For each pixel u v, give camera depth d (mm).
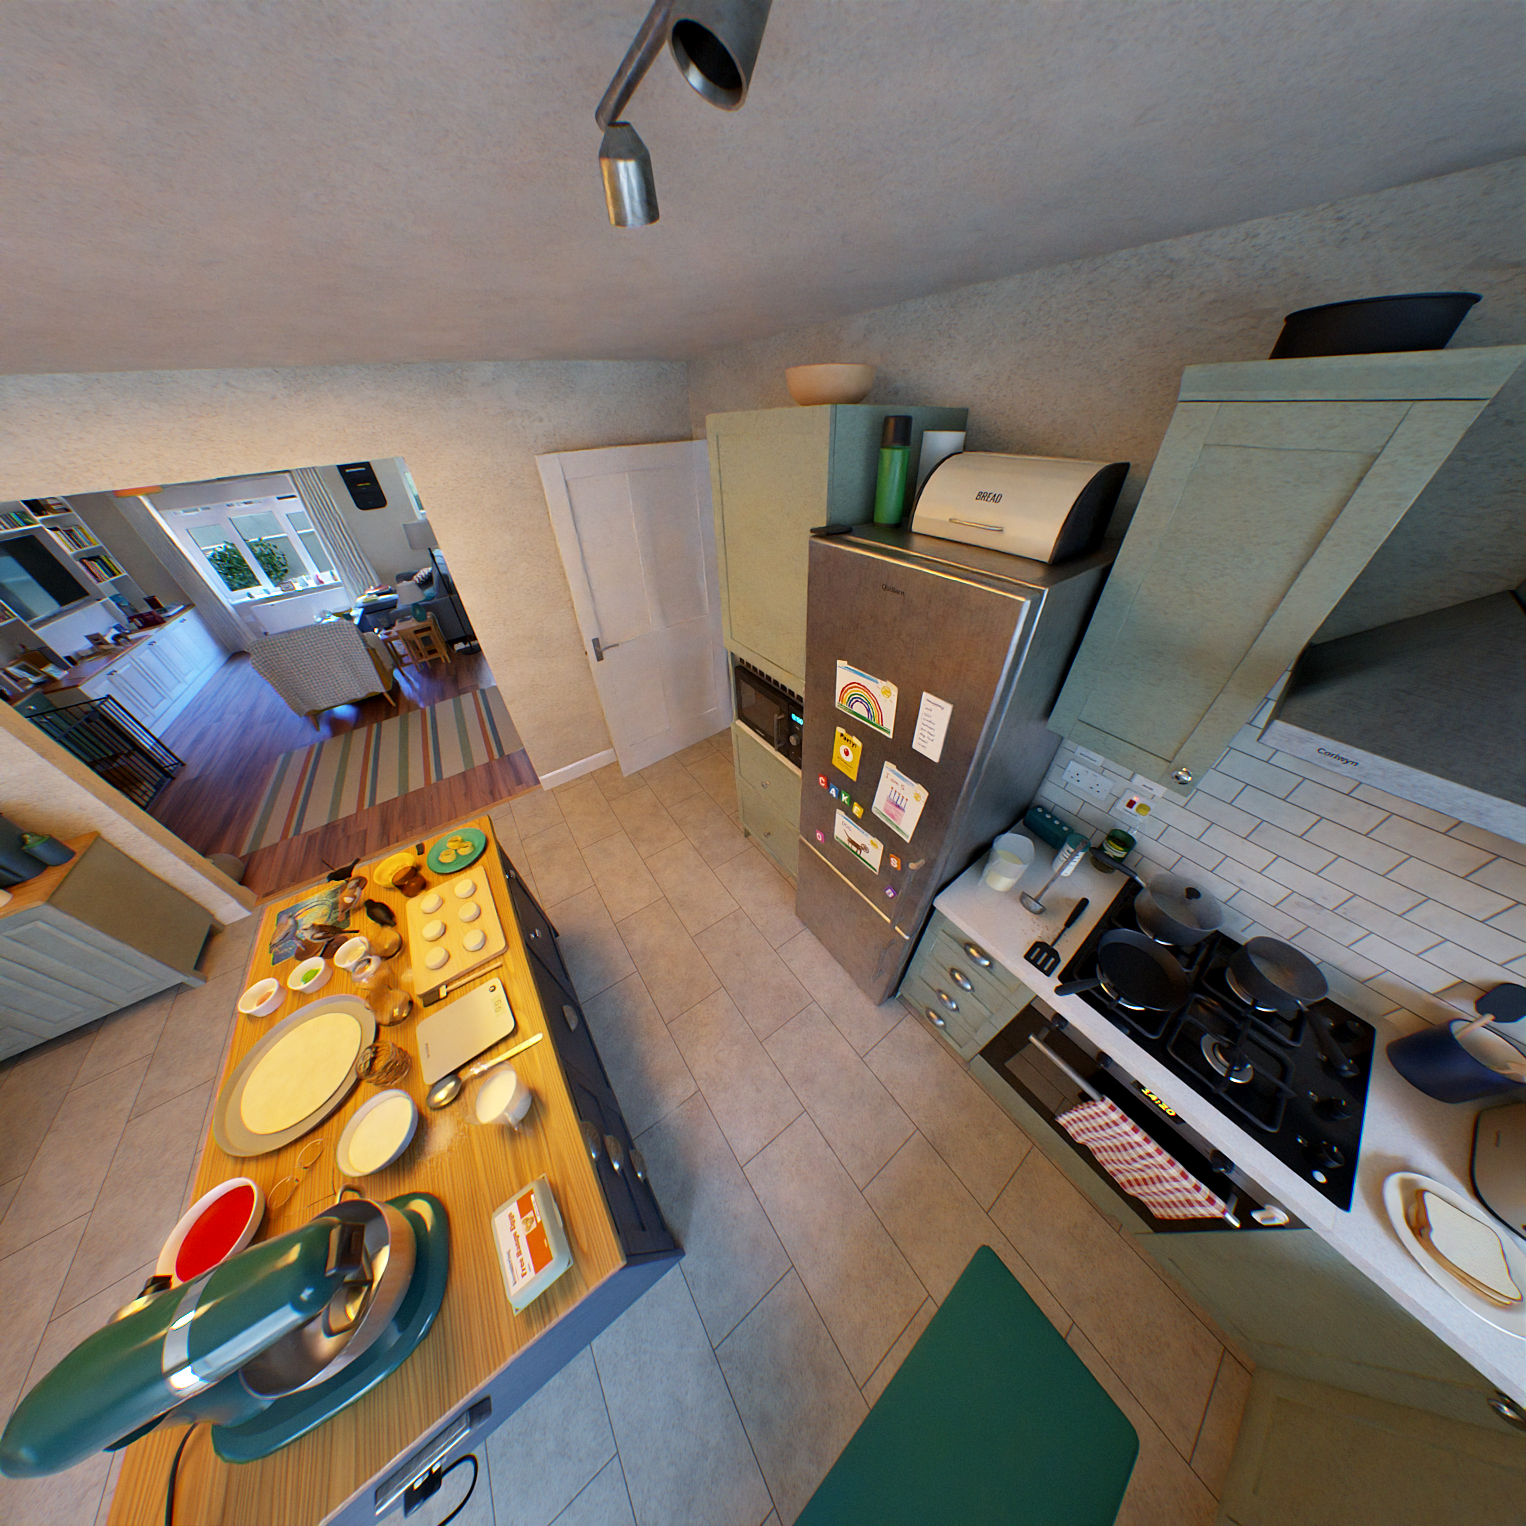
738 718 2047
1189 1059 876
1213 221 688
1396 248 579
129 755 3106
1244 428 612
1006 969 1181
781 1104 1545
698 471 2394
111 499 4173
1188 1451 882
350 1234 524
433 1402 555
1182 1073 857
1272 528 633
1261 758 950
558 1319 632
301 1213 719
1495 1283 565
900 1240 1228
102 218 517
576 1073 1123
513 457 2006
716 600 2900
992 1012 1298
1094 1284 1118
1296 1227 731
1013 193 629
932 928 1394
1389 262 588
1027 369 1054
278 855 2557
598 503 2159
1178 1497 835
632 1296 1032
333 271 763
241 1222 680
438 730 3674
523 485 2090
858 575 997
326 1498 487
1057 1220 1236
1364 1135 744
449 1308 633
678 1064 1665
